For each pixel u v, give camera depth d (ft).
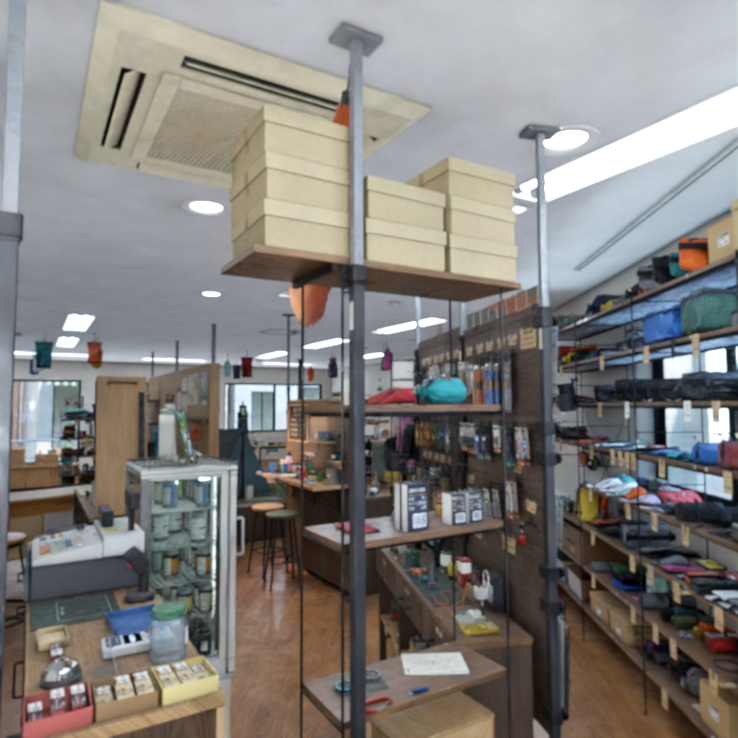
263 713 9.438
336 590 15.708
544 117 6.102
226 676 8.016
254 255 4.371
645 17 4.532
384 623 10.327
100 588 6.152
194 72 5.063
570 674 10.755
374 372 41.585
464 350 8.714
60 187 7.987
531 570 6.498
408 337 25.789
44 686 4.031
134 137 6.279
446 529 5.088
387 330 23.662
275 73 5.112
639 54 5.011
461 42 4.834
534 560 6.428
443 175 5.364
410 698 4.820
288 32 4.695
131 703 3.715
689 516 8.310
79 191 8.139
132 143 6.421
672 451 9.263
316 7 4.401
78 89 5.524
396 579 9.107
